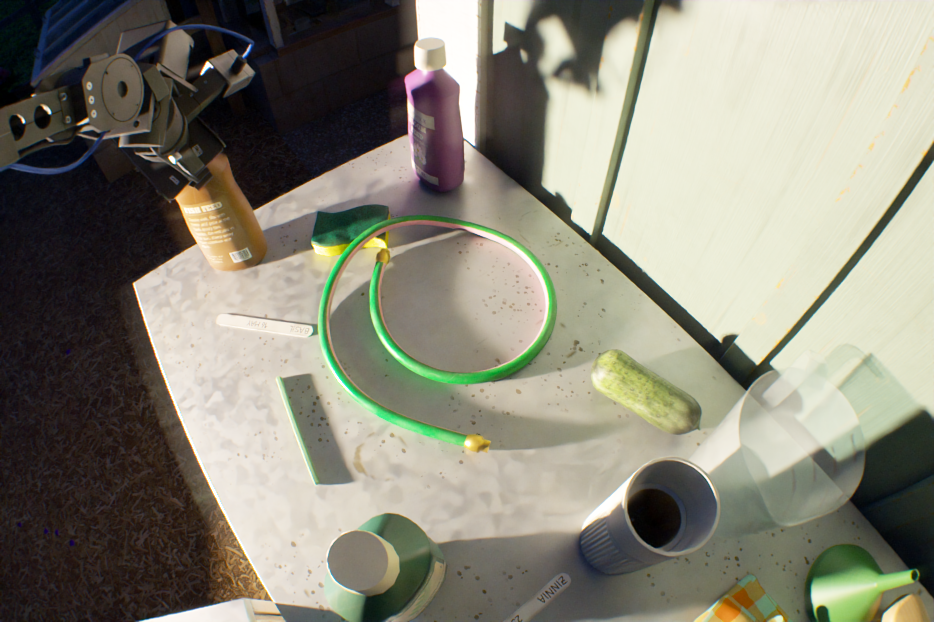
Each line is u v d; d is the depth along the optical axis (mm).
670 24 441
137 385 1510
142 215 1962
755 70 395
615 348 633
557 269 700
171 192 475
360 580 270
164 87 364
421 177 779
